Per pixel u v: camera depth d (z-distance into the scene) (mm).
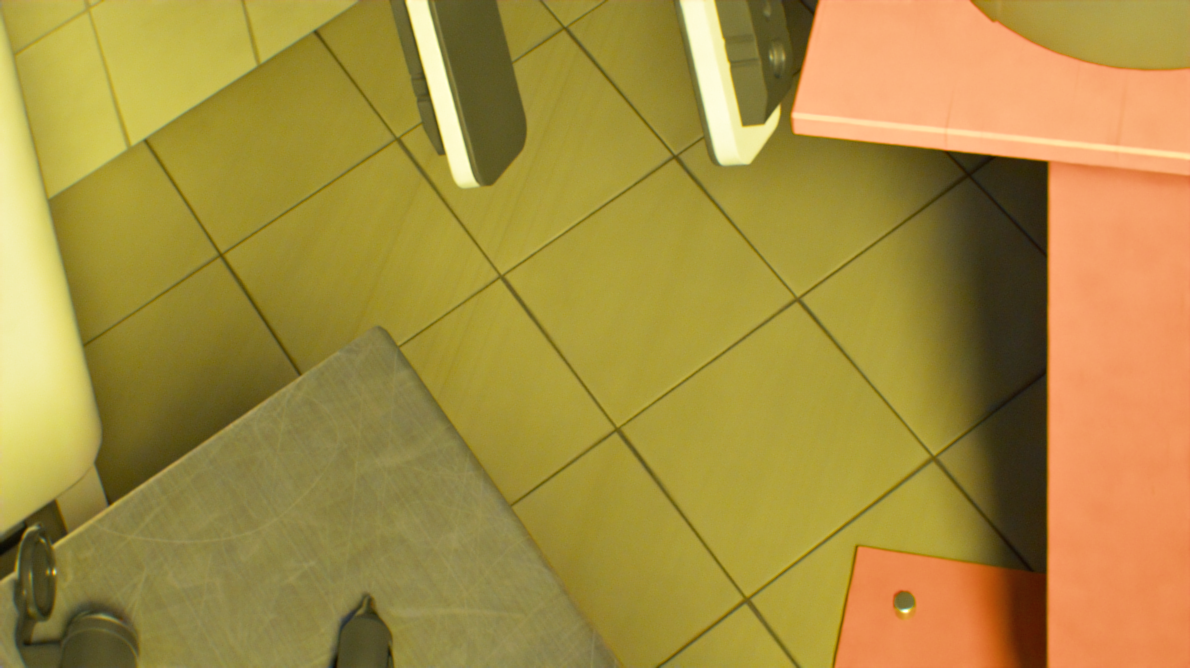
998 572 2122
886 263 2355
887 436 2238
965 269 2337
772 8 498
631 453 2267
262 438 1001
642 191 2451
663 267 2390
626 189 2458
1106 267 1457
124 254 2498
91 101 2526
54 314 1534
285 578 959
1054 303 1486
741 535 2198
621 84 2539
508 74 541
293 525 974
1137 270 1452
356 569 957
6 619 966
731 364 2310
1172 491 1557
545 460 2276
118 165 2572
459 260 2431
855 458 2229
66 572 976
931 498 2193
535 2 2627
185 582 965
